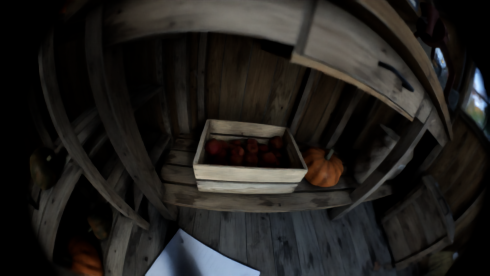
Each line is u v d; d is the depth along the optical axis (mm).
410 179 675
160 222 548
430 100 184
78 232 191
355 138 964
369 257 511
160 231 514
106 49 112
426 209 339
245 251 546
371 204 851
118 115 201
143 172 323
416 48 85
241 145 653
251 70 680
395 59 142
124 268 291
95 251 178
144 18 101
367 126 962
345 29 129
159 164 812
